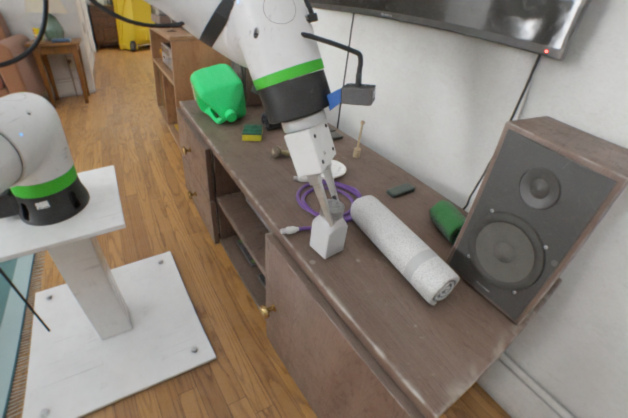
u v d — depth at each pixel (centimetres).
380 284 50.7
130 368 77.9
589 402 60.4
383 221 55.2
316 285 51.4
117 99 270.8
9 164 41.5
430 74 79.0
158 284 104.3
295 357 67.1
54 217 56.3
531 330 70.4
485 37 54.9
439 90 78.2
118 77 341.4
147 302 97.4
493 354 40.7
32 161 46.4
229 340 92.5
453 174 81.6
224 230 110.0
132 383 74.5
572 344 61.7
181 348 86.1
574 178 33.3
